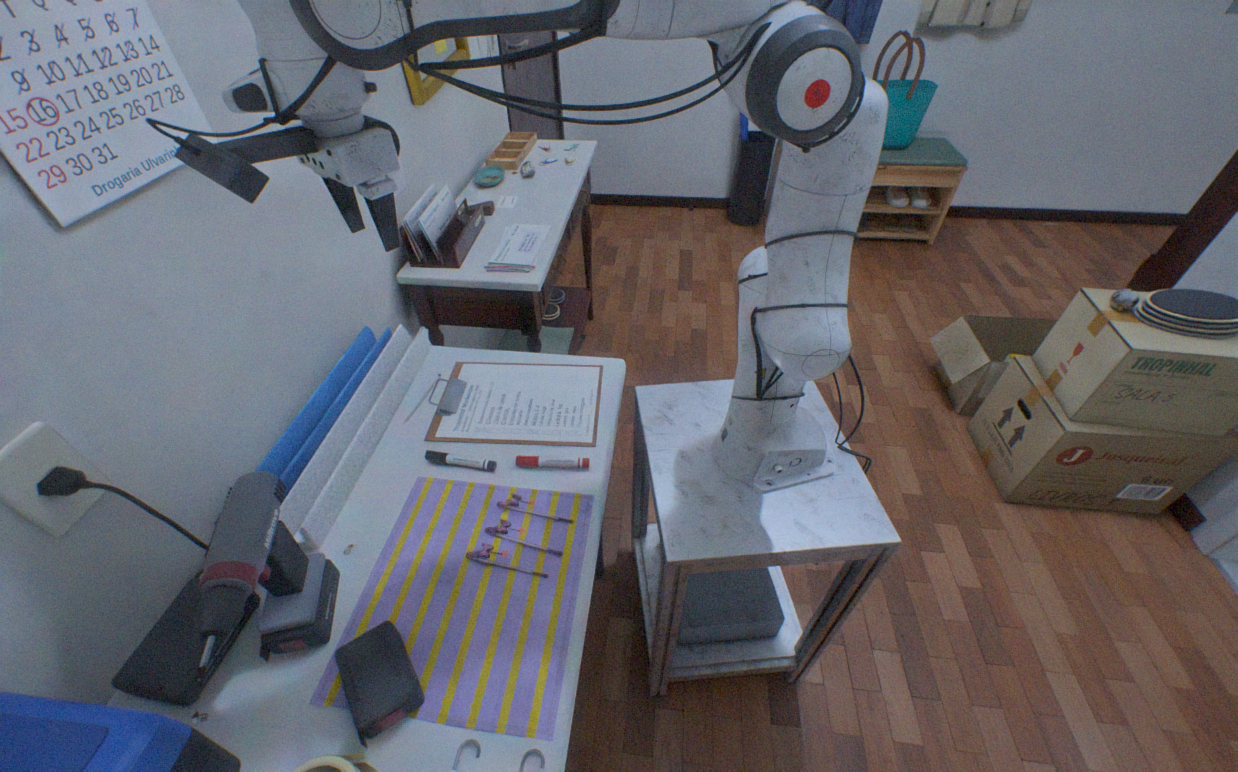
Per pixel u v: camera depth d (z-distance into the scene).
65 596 0.638
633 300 2.608
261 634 0.685
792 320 0.676
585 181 1.933
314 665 0.700
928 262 2.804
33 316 0.584
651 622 1.323
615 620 1.465
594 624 1.459
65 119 0.592
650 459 0.994
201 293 0.792
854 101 0.496
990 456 1.796
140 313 0.703
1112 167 2.884
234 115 0.827
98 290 0.649
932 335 2.352
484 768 0.613
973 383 1.910
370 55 0.417
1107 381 1.392
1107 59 2.567
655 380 2.179
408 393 1.080
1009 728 1.258
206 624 0.532
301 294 1.008
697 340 2.365
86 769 0.471
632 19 0.467
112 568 0.692
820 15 0.466
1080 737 1.241
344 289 1.140
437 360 1.155
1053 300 2.525
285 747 0.633
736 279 2.726
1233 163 1.691
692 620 1.214
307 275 1.021
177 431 0.770
